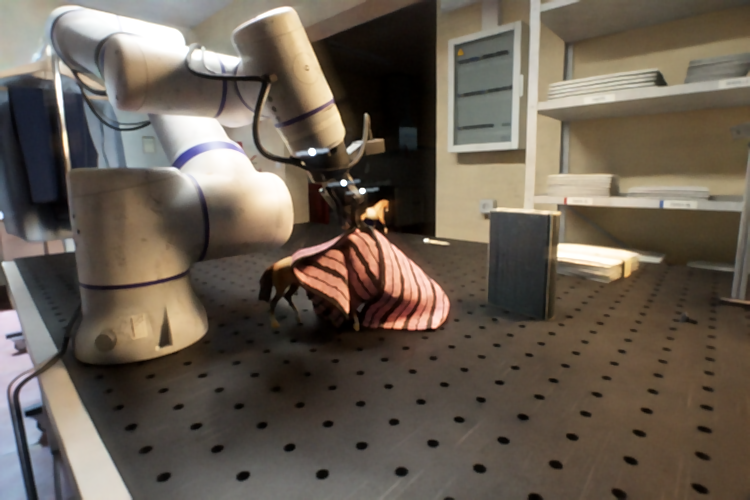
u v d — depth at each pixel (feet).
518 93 5.940
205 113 1.891
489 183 6.899
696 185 4.919
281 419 1.366
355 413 1.398
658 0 4.259
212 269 3.640
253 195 2.242
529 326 2.172
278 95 1.728
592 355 1.805
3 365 6.811
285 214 2.377
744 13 4.413
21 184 5.159
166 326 1.918
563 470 1.101
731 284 2.879
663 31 4.954
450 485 1.059
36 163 4.885
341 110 20.478
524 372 1.666
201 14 12.902
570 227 6.051
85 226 1.742
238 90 1.871
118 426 1.325
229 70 1.864
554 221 2.162
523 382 1.586
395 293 2.131
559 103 4.573
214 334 2.122
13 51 10.818
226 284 3.122
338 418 1.370
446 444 1.226
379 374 1.676
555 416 1.354
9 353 7.293
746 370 1.624
